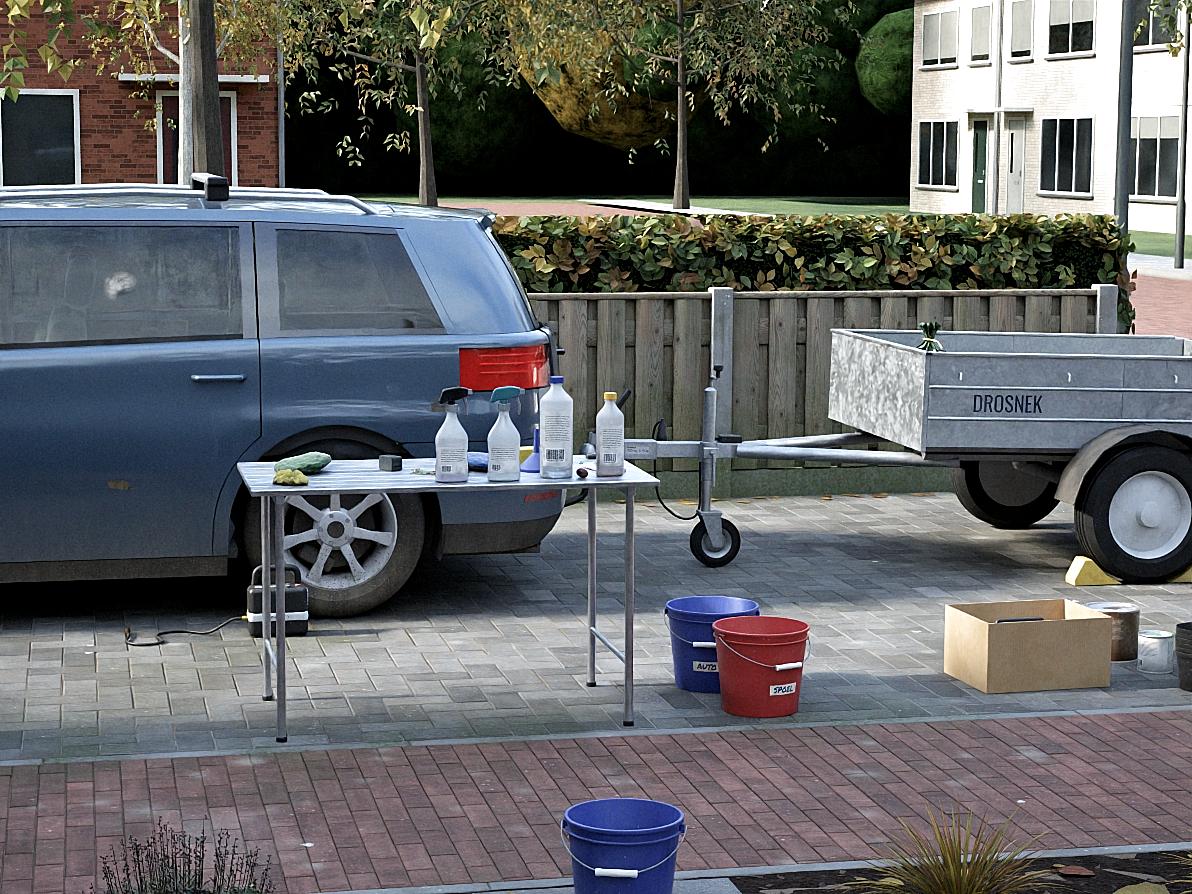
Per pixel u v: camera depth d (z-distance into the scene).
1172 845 5.862
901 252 11.745
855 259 11.730
